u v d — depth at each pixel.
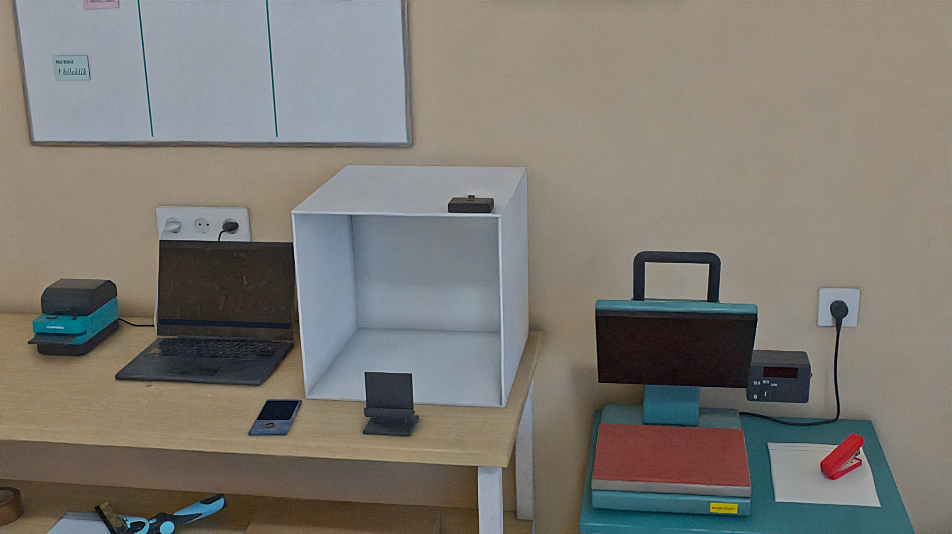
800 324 2.521
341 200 2.210
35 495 2.834
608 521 2.151
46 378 2.391
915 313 2.474
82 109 2.618
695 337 2.159
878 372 2.527
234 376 2.346
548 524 2.771
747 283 2.512
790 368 2.372
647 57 2.398
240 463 2.854
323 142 2.549
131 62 2.565
